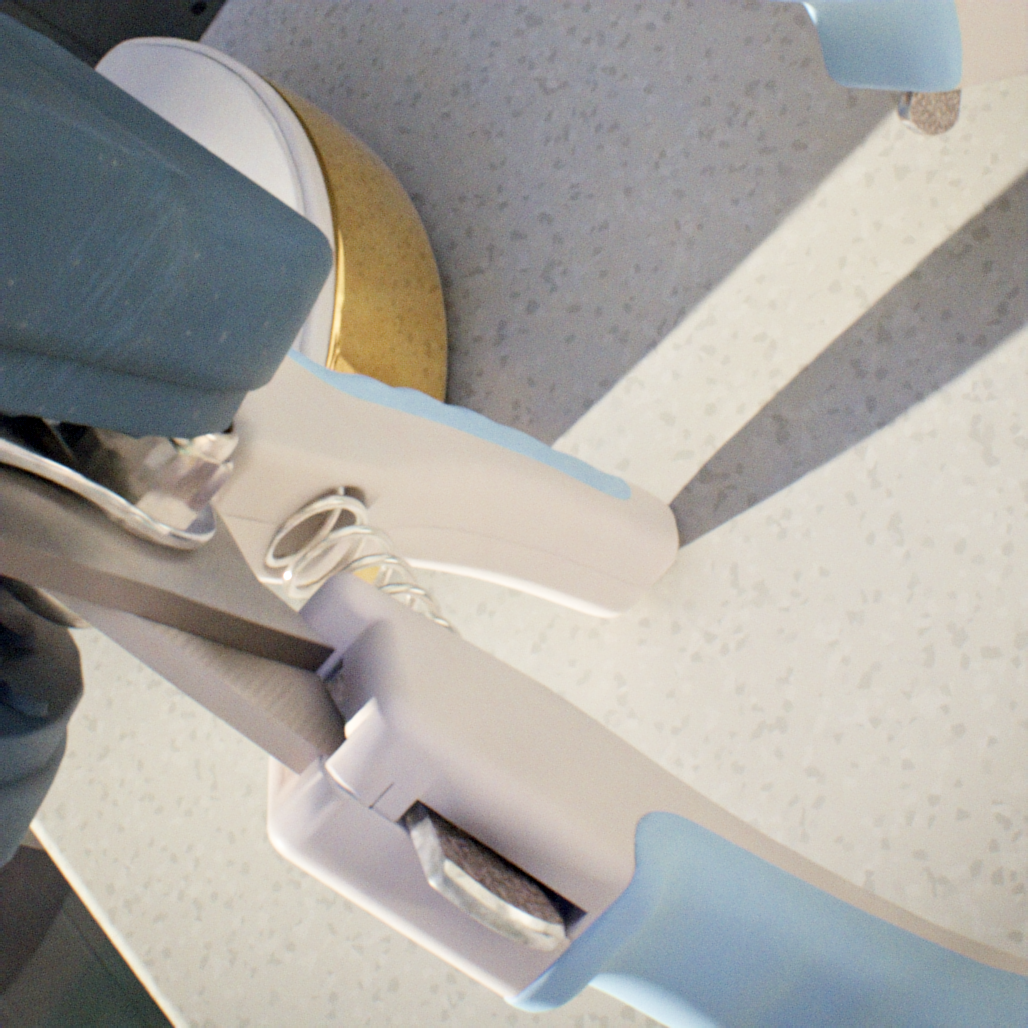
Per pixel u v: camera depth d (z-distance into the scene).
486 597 0.215
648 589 0.191
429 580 0.221
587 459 0.215
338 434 0.131
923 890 0.172
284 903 0.213
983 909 0.167
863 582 0.189
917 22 0.143
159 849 0.227
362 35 0.266
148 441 0.099
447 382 0.231
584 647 0.205
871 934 0.118
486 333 0.231
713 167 0.221
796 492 0.197
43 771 0.097
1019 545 0.181
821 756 0.183
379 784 0.096
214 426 0.093
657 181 0.225
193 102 0.235
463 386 0.230
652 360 0.215
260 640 0.103
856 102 0.213
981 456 0.187
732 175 0.219
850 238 0.206
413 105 0.254
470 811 0.097
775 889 0.113
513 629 0.211
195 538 0.101
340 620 0.107
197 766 0.229
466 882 0.093
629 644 0.202
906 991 0.119
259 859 0.218
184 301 0.084
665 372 0.213
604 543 0.178
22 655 0.101
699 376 0.210
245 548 0.123
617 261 0.224
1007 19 0.152
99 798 0.236
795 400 0.202
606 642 0.203
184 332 0.085
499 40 0.250
